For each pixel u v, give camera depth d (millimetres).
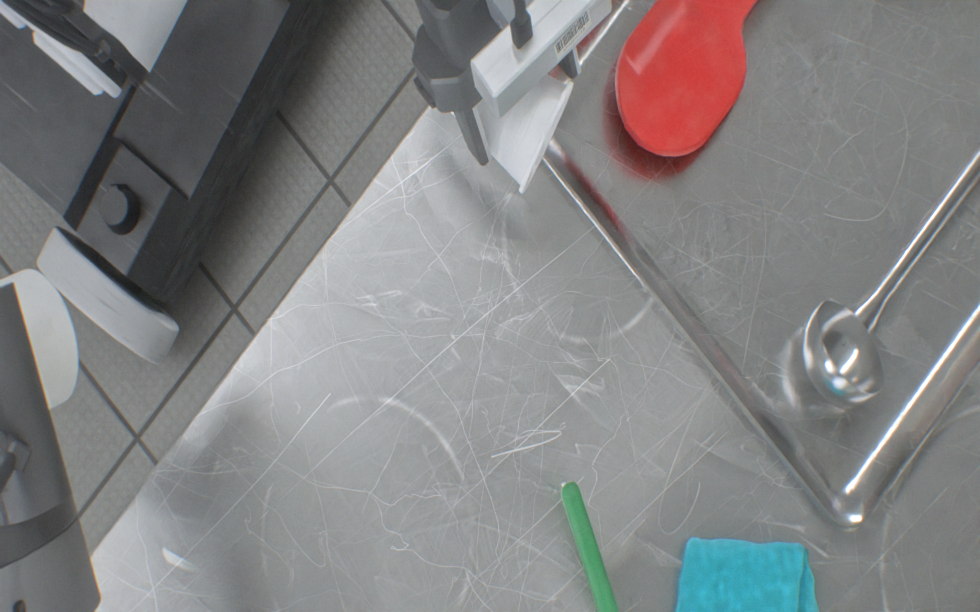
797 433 1005
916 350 1008
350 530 1004
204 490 1007
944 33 1023
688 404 1009
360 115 1934
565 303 1014
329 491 1006
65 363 769
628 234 1011
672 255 1013
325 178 1929
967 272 1012
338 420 1009
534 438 1008
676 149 994
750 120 1019
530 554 1003
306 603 1001
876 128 1018
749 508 1004
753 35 1023
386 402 1010
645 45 1003
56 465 715
